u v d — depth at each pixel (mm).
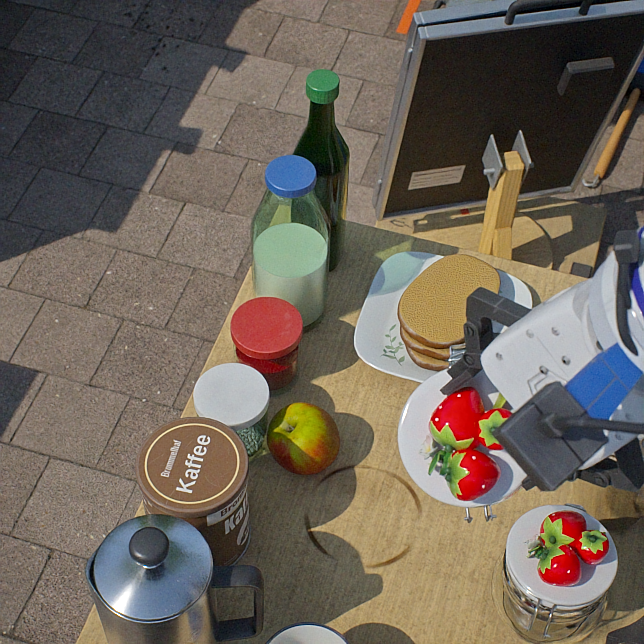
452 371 853
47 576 2016
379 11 2967
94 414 2218
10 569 2022
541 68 2009
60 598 1992
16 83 2772
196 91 2770
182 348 2316
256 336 1284
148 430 2199
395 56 2863
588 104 2144
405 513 1254
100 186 2576
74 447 2173
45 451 2167
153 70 2811
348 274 1454
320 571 1211
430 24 1868
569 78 1996
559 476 637
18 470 2141
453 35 1858
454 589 1203
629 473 792
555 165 2321
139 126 2694
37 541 2055
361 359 1376
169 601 1001
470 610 1189
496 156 2134
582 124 2203
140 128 2690
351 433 1313
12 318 2351
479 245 2337
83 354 2301
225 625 1130
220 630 1127
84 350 2307
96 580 1015
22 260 2444
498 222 2239
